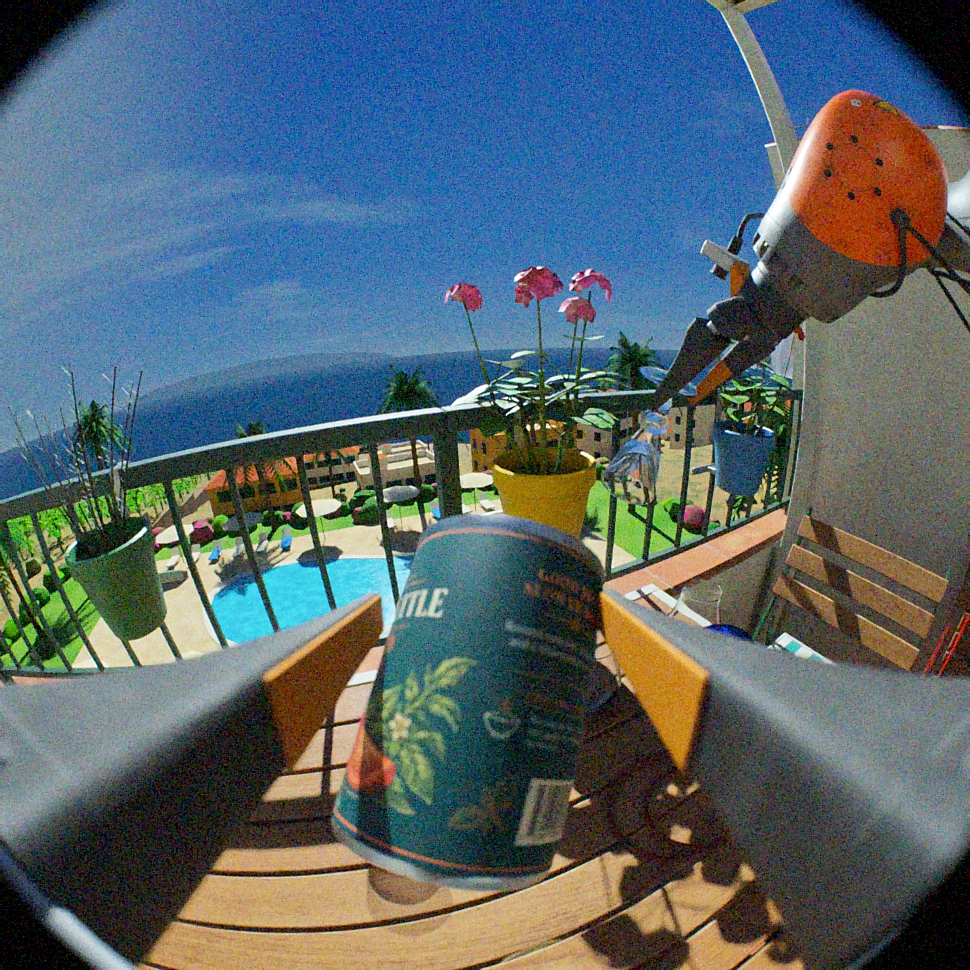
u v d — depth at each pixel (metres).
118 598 0.350
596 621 0.114
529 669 0.091
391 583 0.656
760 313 0.245
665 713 0.059
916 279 0.487
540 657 0.094
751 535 1.047
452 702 0.085
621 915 0.185
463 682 0.088
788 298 0.218
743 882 0.172
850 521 0.906
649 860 0.238
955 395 0.465
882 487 0.775
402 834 0.065
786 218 0.177
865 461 0.830
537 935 0.179
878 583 0.791
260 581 0.573
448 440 0.611
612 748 0.393
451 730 0.081
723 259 0.266
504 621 0.097
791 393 0.926
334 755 0.400
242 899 0.181
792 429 1.102
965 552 0.462
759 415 0.912
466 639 0.095
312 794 0.338
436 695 0.087
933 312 0.468
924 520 0.621
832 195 0.130
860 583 0.567
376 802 0.072
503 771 0.075
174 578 0.509
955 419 0.480
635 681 0.076
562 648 0.098
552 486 0.509
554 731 0.086
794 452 1.074
